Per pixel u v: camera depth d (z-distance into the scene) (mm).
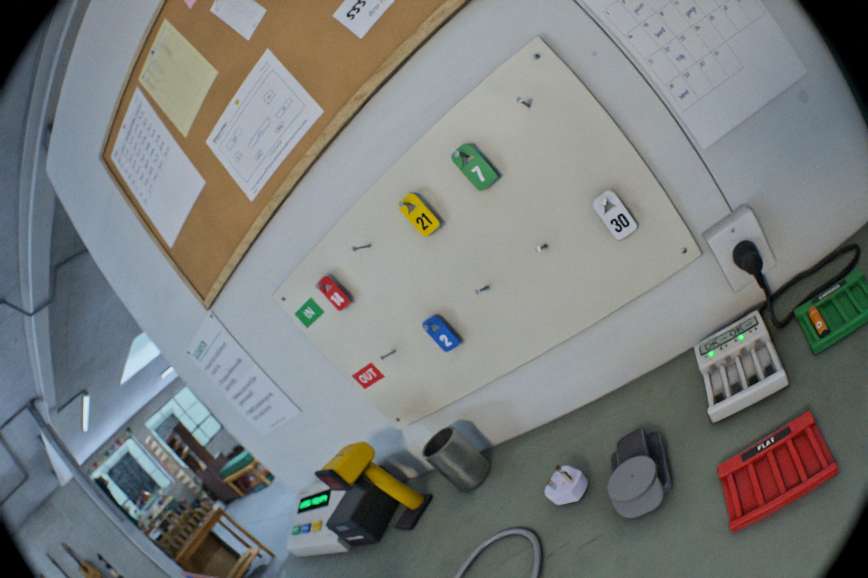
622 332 565
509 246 552
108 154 735
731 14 317
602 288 534
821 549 175
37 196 1023
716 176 425
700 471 359
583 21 397
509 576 435
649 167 454
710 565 259
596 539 394
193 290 807
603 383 612
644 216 473
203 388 1000
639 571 315
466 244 571
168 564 2532
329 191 615
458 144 511
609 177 467
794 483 244
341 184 603
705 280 488
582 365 610
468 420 733
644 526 360
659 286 517
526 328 599
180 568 2587
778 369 344
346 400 813
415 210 553
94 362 3183
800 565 182
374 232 608
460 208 550
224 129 608
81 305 2242
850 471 199
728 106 376
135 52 583
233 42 530
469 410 722
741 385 386
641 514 370
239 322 820
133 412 6695
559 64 424
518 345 616
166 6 523
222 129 609
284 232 677
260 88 555
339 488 650
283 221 668
